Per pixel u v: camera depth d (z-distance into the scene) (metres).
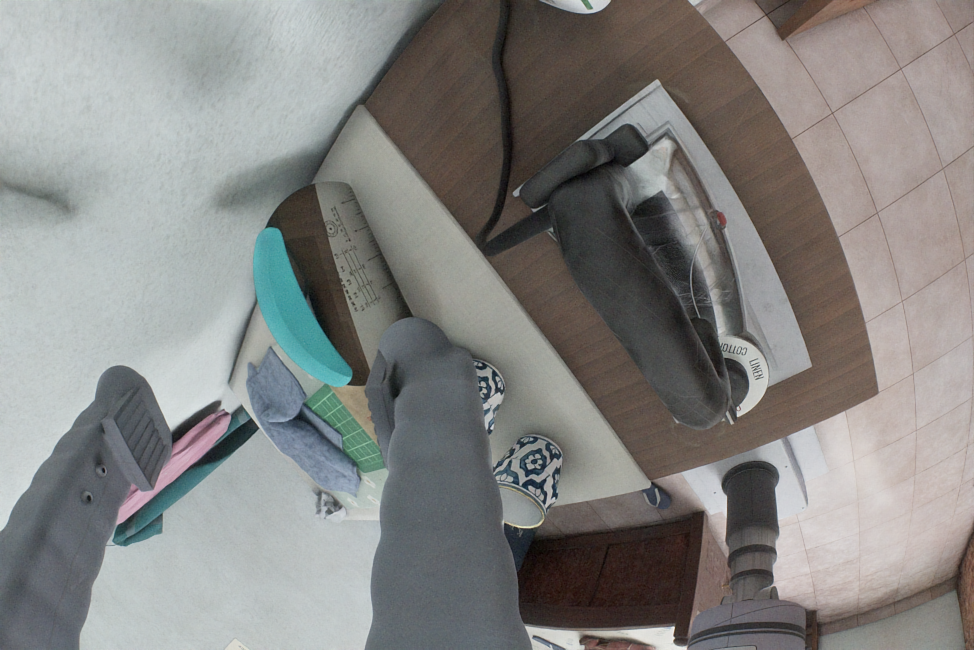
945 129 0.362
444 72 0.267
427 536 0.064
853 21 0.401
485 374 0.359
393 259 0.372
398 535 0.064
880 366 0.745
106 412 0.096
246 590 1.207
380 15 0.221
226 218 0.321
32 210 0.100
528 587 1.636
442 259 0.345
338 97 0.291
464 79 0.264
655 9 0.178
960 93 0.273
